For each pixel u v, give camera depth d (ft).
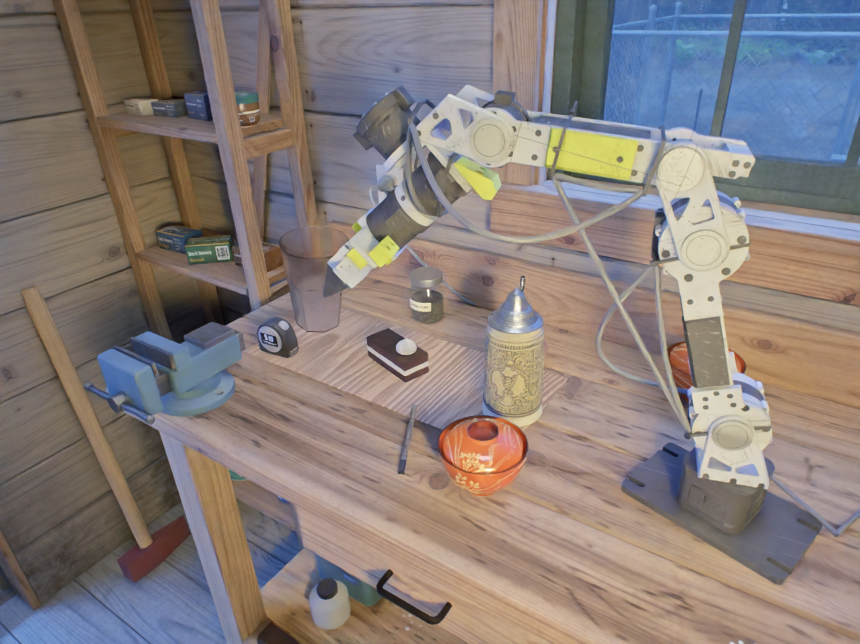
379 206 2.294
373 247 2.251
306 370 3.566
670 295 3.450
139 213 5.476
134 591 5.735
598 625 2.105
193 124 4.382
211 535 3.947
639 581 2.258
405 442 2.945
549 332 3.908
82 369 5.394
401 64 3.912
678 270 2.028
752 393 2.250
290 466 2.860
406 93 2.129
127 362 2.954
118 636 5.334
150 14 4.931
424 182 2.163
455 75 3.735
